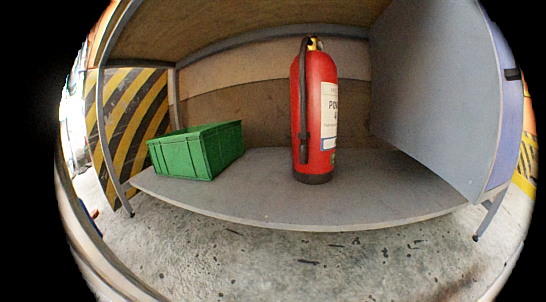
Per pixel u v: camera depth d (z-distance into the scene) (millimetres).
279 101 730
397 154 607
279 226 259
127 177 442
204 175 397
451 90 126
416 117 261
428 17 87
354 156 590
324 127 327
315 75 279
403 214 239
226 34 465
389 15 216
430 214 216
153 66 396
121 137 383
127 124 421
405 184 348
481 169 77
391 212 253
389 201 289
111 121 279
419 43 164
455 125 135
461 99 106
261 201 321
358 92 659
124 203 300
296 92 314
